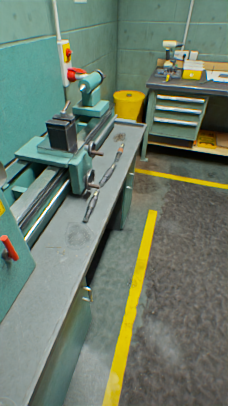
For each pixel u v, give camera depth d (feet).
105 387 3.383
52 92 4.236
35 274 2.134
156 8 6.943
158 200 6.611
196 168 7.904
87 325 3.724
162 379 3.458
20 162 2.704
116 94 8.468
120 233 5.661
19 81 3.307
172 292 4.502
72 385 3.400
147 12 7.073
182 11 6.804
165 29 7.217
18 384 1.520
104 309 4.247
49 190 2.455
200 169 7.858
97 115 3.744
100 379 3.454
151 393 3.336
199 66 6.723
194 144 7.740
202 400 3.286
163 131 7.256
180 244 5.406
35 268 2.183
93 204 2.756
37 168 2.954
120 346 3.785
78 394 3.324
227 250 5.275
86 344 3.806
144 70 8.219
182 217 6.090
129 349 3.753
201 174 7.628
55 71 4.181
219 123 8.663
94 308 4.260
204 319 4.115
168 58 7.155
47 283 2.066
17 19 3.247
